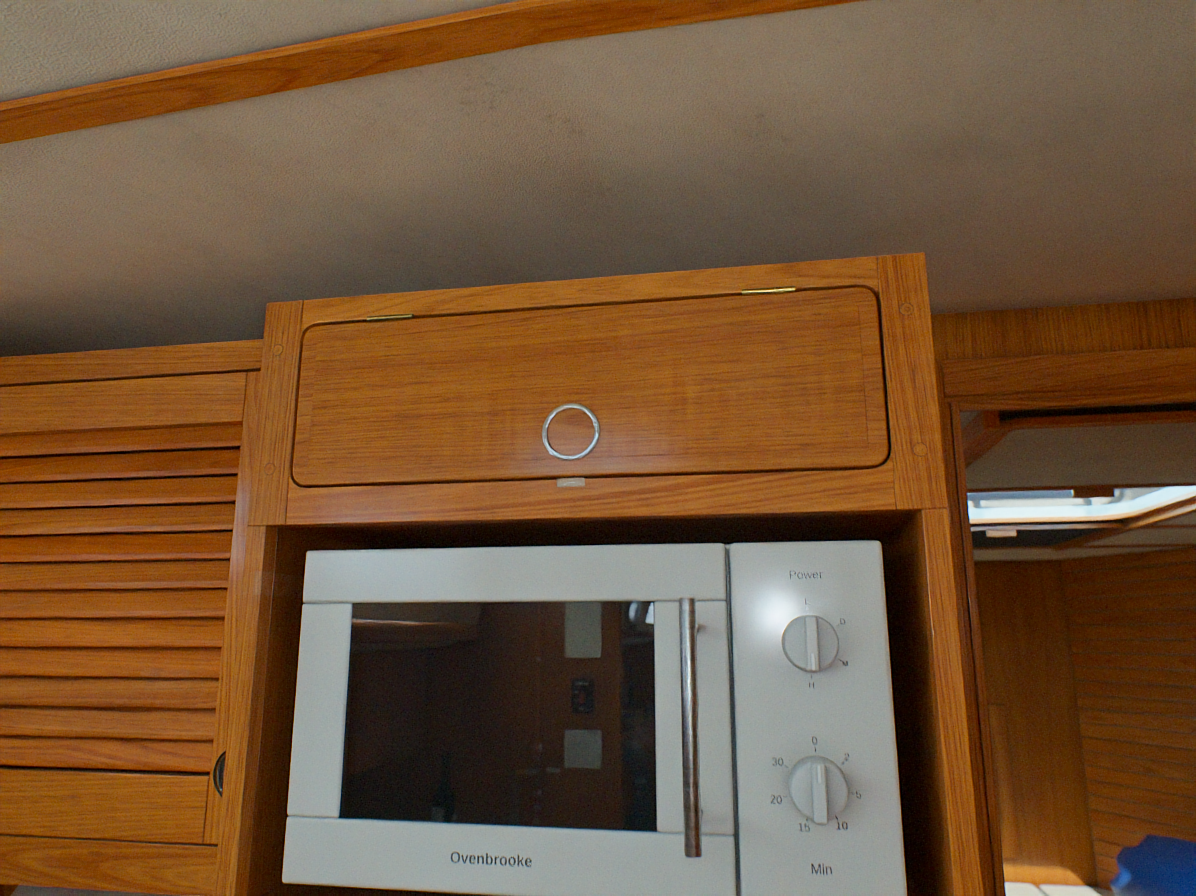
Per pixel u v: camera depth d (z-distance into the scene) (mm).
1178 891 2659
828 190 740
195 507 833
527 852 631
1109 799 3411
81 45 533
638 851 616
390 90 593
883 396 633
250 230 771
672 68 581
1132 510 2300
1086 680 3551
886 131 654
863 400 635
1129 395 959
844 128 650
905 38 552
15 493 870
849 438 630
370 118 622
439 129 641
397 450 697
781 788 608
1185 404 1232
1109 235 823
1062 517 2399
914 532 643
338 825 661
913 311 642
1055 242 838
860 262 659
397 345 718
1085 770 3517
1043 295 968
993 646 3685
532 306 703
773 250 856
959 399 996
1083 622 3580
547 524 698
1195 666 3147
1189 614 3182
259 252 813
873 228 809
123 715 797
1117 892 2969
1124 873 2952
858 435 630
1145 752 3292
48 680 821
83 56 542
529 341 696
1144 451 1454
